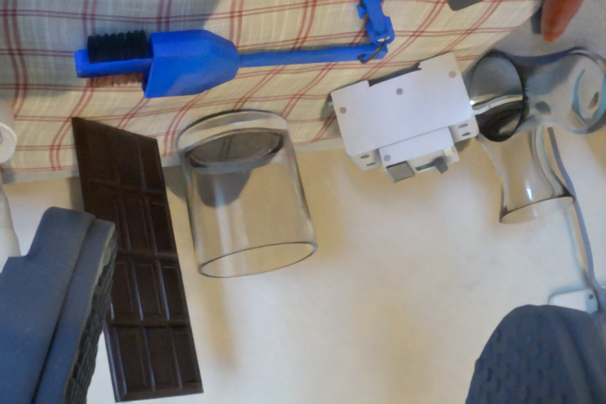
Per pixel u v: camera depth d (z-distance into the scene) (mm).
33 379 92
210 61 416
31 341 96
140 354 446
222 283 659
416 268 713
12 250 405
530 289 739
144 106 482
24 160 517
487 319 716
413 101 500
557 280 751
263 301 663
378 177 735
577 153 811
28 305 101
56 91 439
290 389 644
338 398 652
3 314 99
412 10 442
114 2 367
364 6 427
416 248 720
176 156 575
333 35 449
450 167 761
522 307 139
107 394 602
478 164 771
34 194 640
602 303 721
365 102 510
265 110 527
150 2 376
